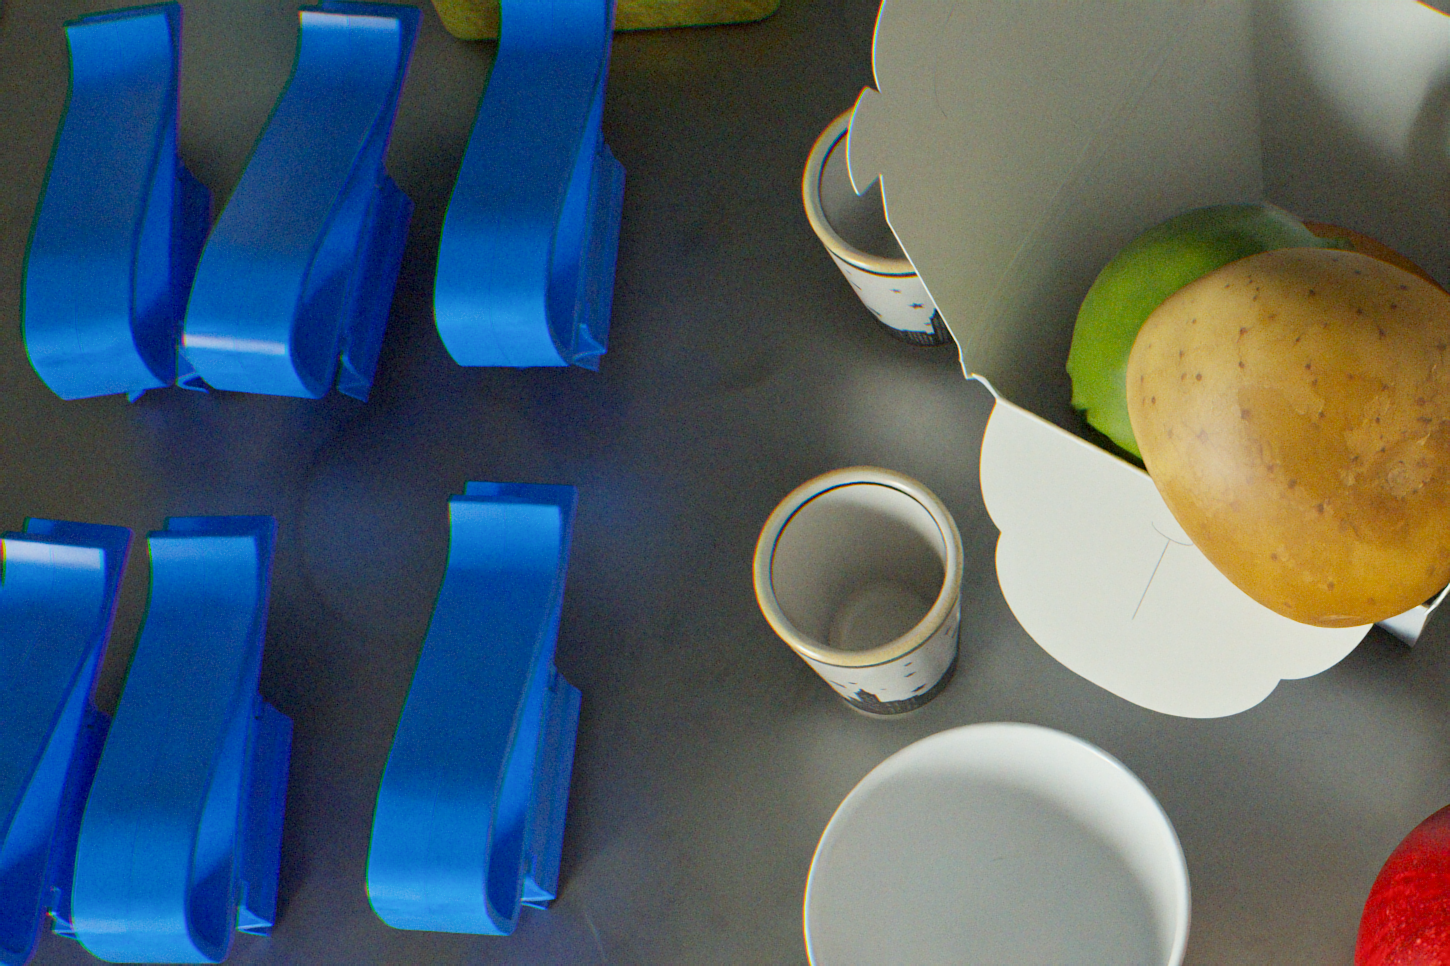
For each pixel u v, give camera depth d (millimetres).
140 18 815
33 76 865
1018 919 782
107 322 766
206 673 756
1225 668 726
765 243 846
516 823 756
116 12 828
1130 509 727
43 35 869
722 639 812
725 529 821
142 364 775
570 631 813
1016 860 783
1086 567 731
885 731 804
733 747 803
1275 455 656
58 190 788
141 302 800
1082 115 740
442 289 765
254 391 787
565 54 814
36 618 769
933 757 744
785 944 787
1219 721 804
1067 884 783
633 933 788
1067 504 730
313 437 830
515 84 806
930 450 827
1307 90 806
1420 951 719
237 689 767
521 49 815
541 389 834
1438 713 804
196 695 751
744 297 841
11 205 853
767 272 843
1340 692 806
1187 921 725
